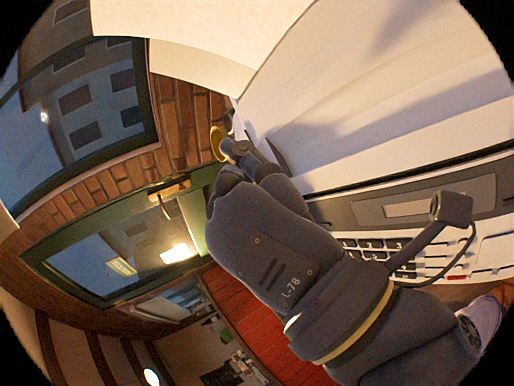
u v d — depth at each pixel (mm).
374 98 84
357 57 71
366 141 106
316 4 62
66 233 422
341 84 93
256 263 82
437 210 50
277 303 78
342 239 166
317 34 80
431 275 90
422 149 66
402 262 58
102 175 462
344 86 92
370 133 100
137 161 543
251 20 89
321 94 109
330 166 133
